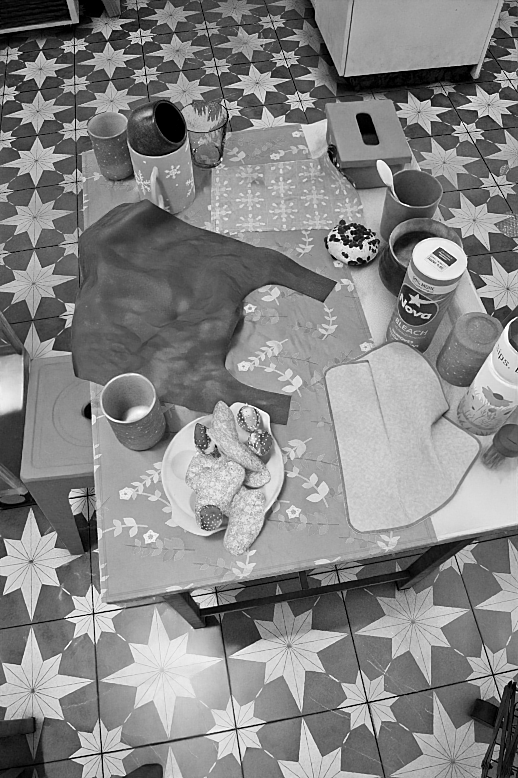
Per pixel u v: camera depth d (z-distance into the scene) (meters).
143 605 1.375
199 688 1.286
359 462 0.755
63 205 2.015
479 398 0.711
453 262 0.691
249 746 1.229
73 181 2.073
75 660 1.316
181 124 0.883
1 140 2.194
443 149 2.131
